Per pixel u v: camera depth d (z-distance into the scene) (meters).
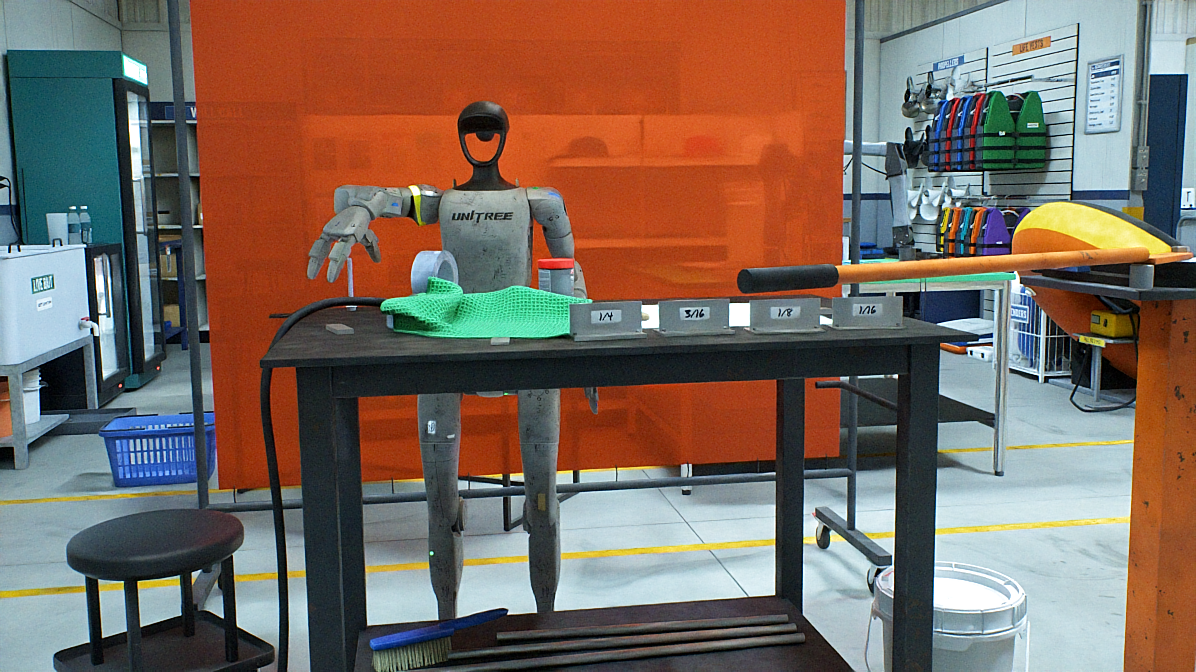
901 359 1.766
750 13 2.965
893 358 1.763
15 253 4.643
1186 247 2.062
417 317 1.819
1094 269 2.232
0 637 2.827
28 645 2.772
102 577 2.242
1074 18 6.816
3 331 4.530
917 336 1.719
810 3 2.993
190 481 4.338
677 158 2.984
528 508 2.535
